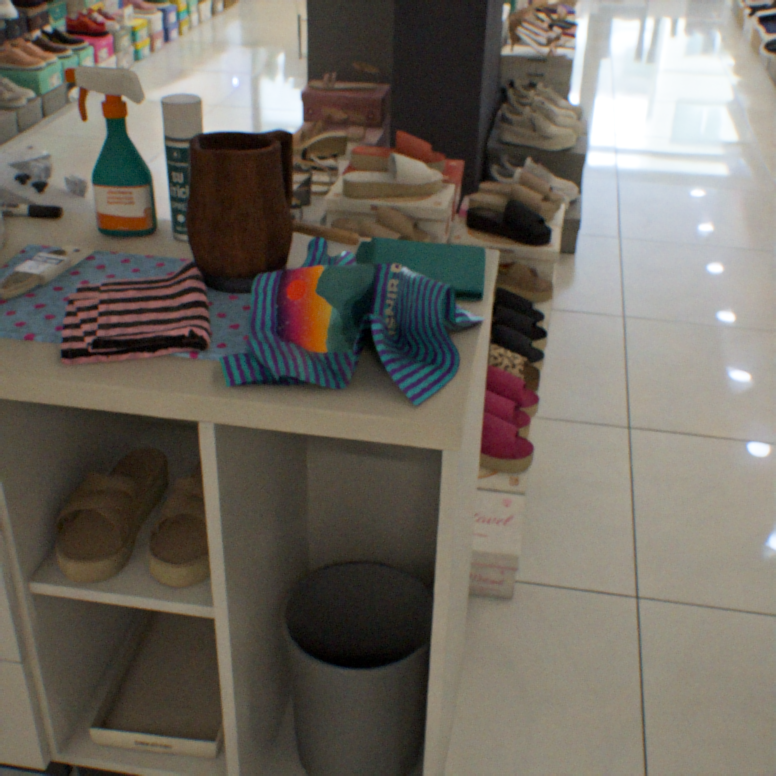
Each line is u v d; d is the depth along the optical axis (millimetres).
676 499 2209
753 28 6049
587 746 1638
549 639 1840
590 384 2622
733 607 1923
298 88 5019
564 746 1637
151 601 1302
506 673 1767
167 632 1676
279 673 1607
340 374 1105
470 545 1620
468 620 1877
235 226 1213
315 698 1452
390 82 3975
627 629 1866
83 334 1151
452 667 1464
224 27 6176
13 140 4216
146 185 1393
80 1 5380
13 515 1266
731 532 2116
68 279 1293
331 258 1267
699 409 2529
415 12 3052
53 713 1442
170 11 5747
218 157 1180
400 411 1051
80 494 1358
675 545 2076
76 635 1490
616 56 5767
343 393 1079
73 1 5307
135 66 5314
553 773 1592
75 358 1111
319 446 1623
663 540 2088
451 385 1099
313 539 1721
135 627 1689
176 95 1351
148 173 1395
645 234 3503
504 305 2594
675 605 1924
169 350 1128
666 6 7099
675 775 1594
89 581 1317
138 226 1415
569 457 2336
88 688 1555
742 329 2908
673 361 2737
